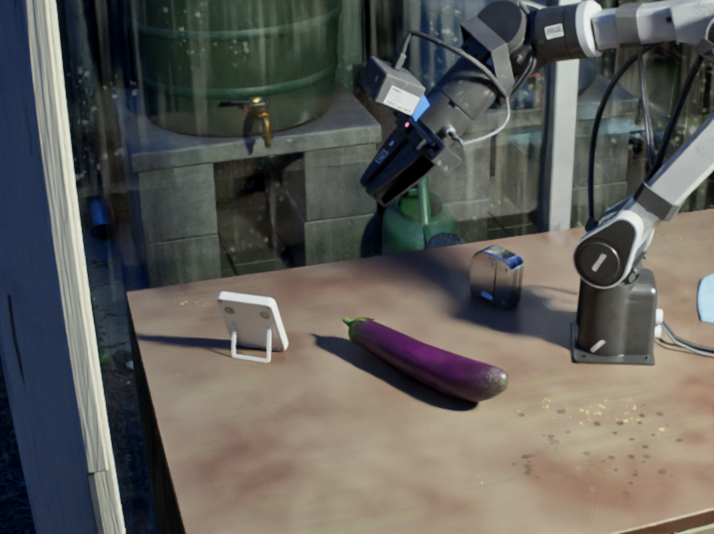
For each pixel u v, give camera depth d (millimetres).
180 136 2971
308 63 2938
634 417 1197
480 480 1108
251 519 1059
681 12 1107
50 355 692
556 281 1471
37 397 702
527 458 1137
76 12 3205
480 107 1233
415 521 1055
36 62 605
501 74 1215
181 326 1381
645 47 1169
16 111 625
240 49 2825
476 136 3133
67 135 640
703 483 1093
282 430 1187
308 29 2885
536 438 1168
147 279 3079
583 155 3247
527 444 1159
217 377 1279
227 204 3721
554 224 1614
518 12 1198
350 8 3533
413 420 1201
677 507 1062
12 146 632
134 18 2904
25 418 705
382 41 3607
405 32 3178
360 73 3632
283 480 1112
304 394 1247
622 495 1081
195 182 2958
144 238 2983
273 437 1176
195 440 1172
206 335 1361
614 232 1219
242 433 1183
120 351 2903
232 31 2798
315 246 3137
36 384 698
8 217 649
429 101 1235
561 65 1514
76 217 662
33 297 674
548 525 1045
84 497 742
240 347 1336
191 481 1111
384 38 3604
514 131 3575
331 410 1219
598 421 1192
